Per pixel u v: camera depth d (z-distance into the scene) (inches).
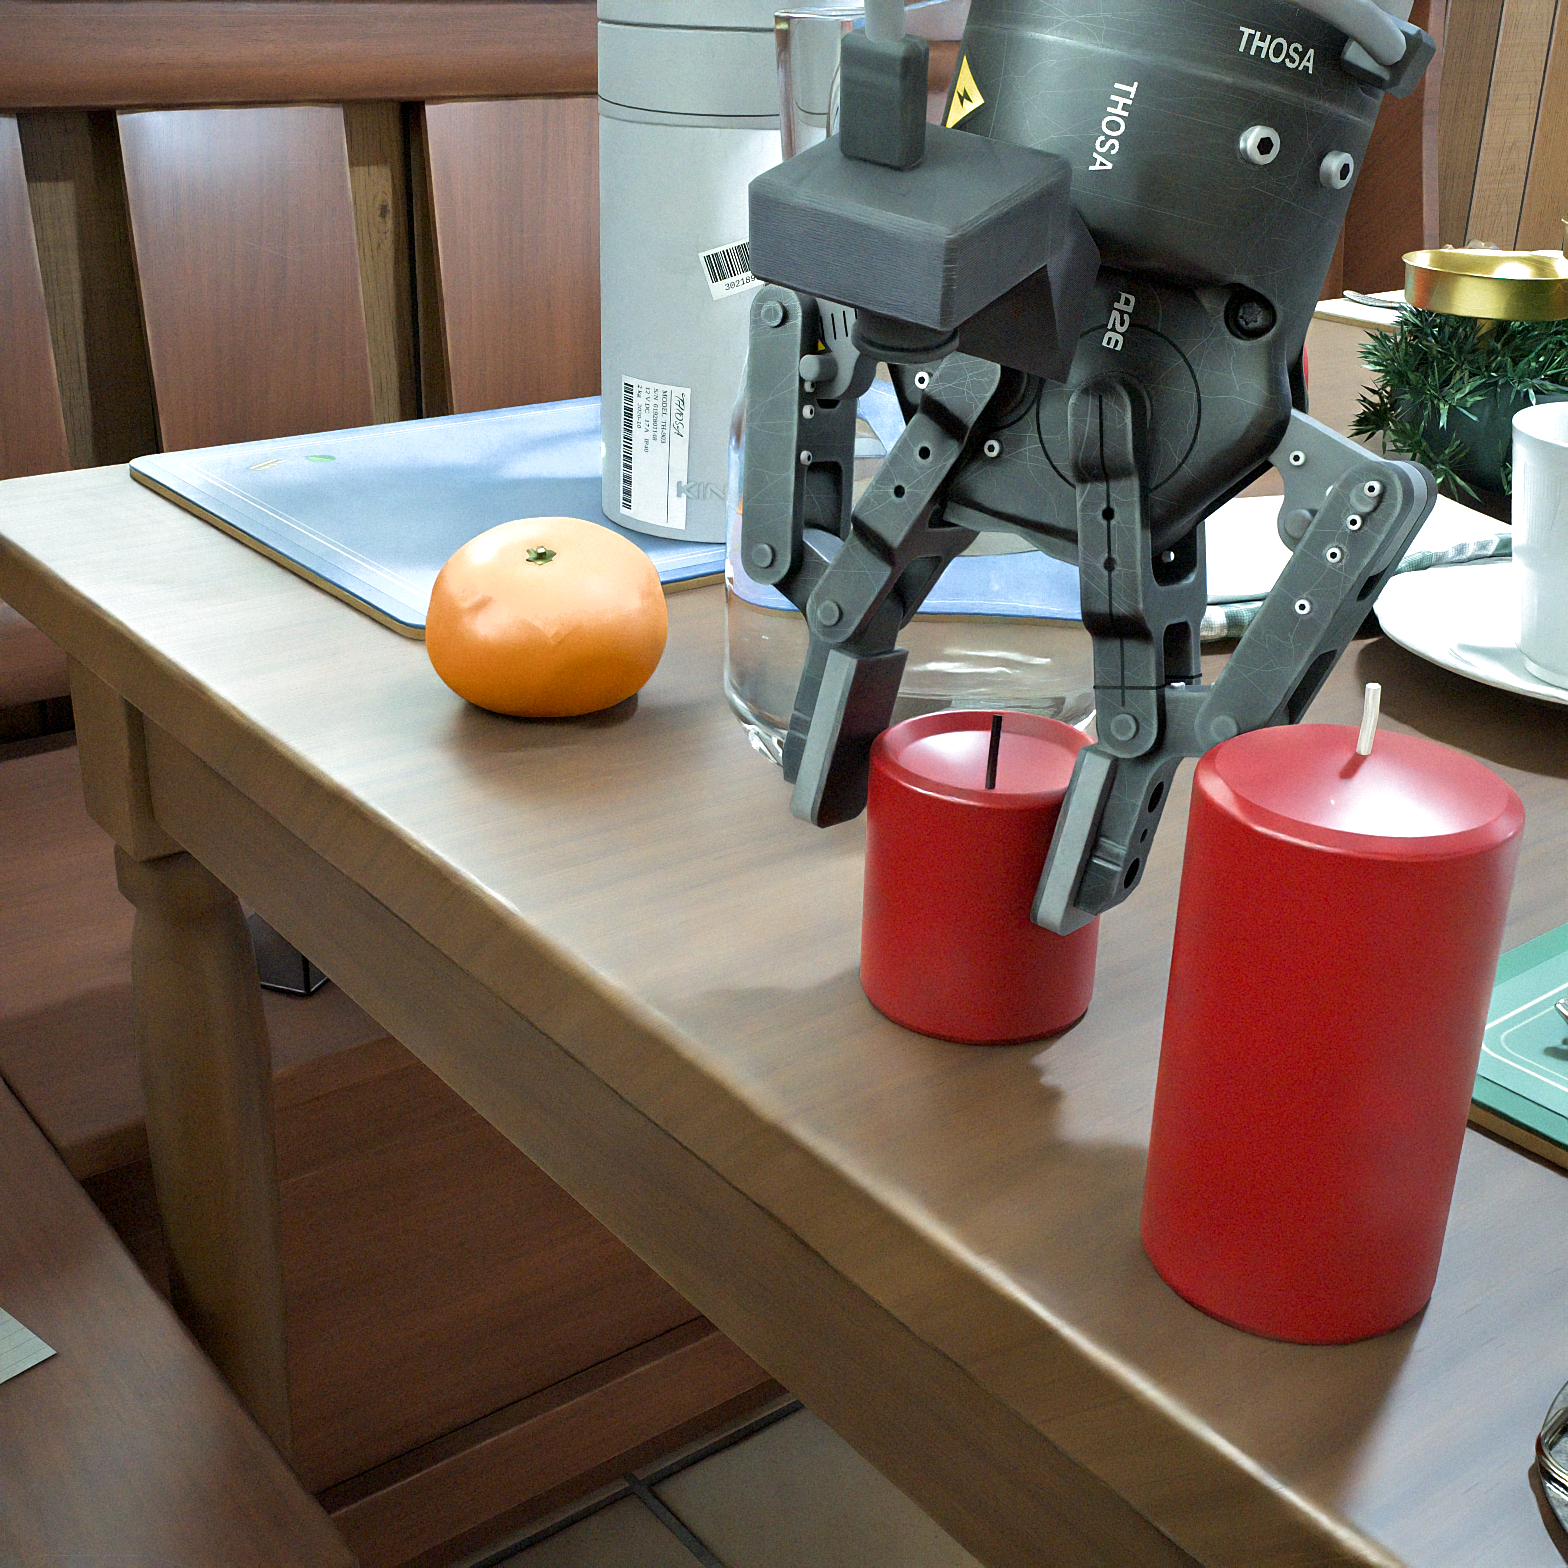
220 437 50.54
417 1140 42.35
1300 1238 12.25
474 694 21.59
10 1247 32.11
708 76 25.30
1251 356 13.53
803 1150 14.70
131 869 31.21
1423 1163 12.15
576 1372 47.83
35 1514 26.81
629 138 26.12
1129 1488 12.54
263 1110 33.70
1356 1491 11.42
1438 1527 11.18
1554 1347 12.64
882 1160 14.35
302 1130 39.40
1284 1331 12.53
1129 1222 13.74
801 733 16.07
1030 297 12.65
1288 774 11.84
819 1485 51.94
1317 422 13.88
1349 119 13.11
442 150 52.55
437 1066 23.77
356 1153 40.43
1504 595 25.42
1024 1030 15.82
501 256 54.25
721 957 17.10
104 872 44.66
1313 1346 12.59
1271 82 12.65
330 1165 40.13
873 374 15.71
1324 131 12.98
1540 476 22.28
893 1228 13.98
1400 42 12.22
